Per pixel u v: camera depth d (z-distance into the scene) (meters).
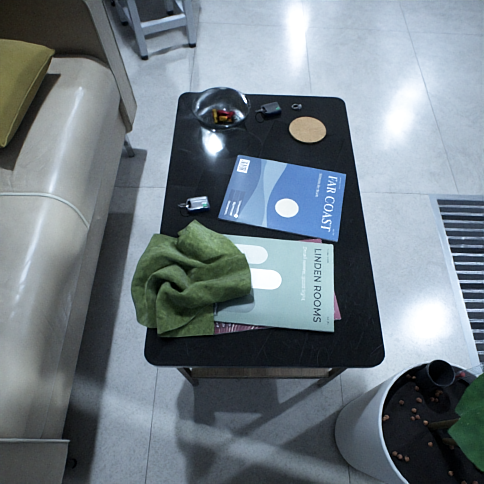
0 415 0.581
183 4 1.501
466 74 1.664
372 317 0.661
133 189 1.304
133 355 1.051
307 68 1.634
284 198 0.762
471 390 0.396
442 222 1.290
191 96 0.893
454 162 1.424
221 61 1.632
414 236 1.265
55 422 0.761
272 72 1.613
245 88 1.560
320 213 0.749
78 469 0.921
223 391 1.018
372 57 1.688
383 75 1.635
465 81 1.641
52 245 0.722
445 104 1.568
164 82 1.557
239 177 0.782
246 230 0.730
